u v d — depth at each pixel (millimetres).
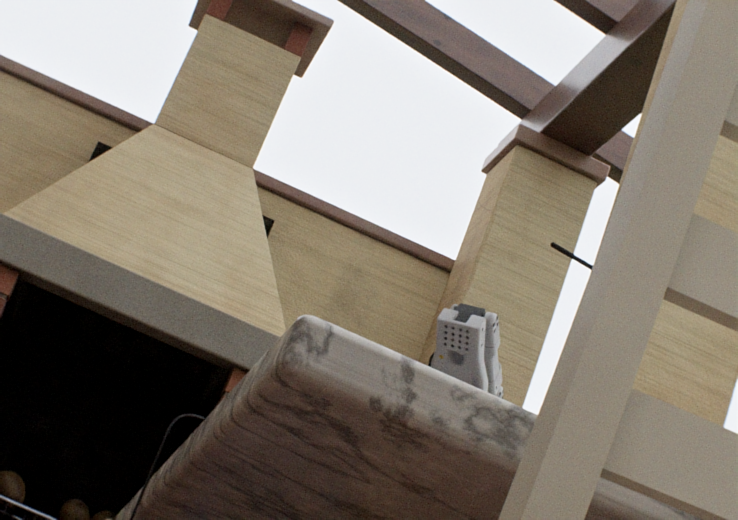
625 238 839
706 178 2707
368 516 1399
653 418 838
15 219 3232
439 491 1221
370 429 1124
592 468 812
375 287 4067
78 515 3361
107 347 3823
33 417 3648
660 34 3411
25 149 3902
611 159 4329
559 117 3924
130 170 3535
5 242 3212
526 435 1100
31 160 3899
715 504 831
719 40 877
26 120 3924
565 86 3965
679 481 830
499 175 4058
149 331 3287
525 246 3942
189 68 3762
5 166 3875
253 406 1186
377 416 1086
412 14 4278
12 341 3684
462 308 1648
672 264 845
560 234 3980
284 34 3969
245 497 1519
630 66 3580
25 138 3910
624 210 859
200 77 3764
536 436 831
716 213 2693
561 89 3996
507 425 1098
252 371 1215
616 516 1112
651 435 835
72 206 3362
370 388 1077
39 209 3309
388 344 4033
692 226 865
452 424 1087
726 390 2602
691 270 856
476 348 1620
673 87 871
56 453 3640
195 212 3527
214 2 3830
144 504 1790
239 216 3584
